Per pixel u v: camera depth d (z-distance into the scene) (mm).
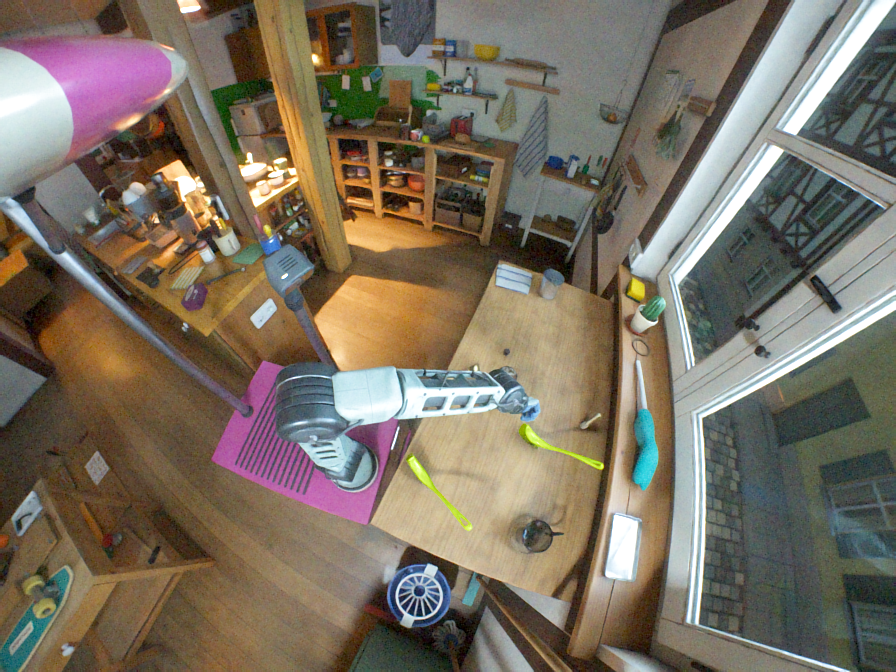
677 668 284
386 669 701
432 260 2601
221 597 1017
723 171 603
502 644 707
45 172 145
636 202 1181
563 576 574
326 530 1307
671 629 322
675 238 852
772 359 364
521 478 731
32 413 1389
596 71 1546
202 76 752
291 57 1044
